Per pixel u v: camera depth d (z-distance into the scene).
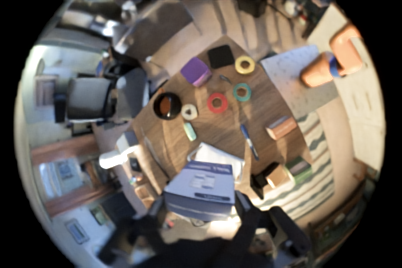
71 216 0.747
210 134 0.417
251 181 0.328
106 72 0.810
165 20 0.666
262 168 0.362
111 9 1.745
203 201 0.093
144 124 0.529
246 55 0.336
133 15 1.504
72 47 0.736
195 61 0.342
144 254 1.279
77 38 0.860
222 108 0.374
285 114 0.316
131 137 0.534
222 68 0.373
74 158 1.651
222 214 0.090
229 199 0.095
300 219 0.846
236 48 0.344
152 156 0.531
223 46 0.352
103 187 1.872
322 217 0.661
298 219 0.856
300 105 0.354
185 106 0.419
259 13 0.724
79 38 0.911
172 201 0.101
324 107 0.712
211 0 0.947
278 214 0.059
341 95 0.556
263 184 0.340
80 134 1.947
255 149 0.366
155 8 0.507
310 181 0.820
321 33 0.340
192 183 0.122
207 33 1.065
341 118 0.603
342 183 0.561
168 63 1.284
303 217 0.828
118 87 0.999
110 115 0.946
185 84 0.429
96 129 2.273
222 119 0.396
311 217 0.766
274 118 0.332
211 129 0.414
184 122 0.449
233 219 1.205
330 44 0.090
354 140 0.441
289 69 0.350
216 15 0.981
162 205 0.100
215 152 0.399
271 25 0.782
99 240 0.914
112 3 1.500
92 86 0.741
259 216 0.065
